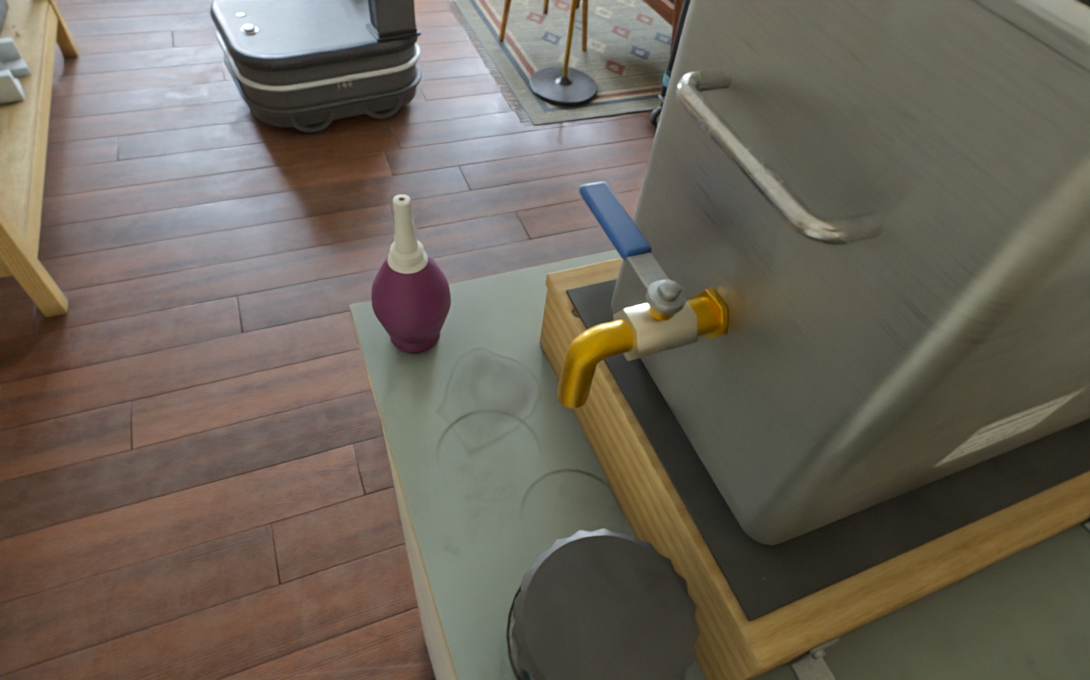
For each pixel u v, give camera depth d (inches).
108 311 61.70
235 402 57.03
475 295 20.92
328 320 63.85
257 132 81.33
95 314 61.32
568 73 96.40
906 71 7.23
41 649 43.66
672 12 89.43
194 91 85.34
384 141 82.97
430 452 17.22
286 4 81.08
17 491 50.12
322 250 69.73
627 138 89.27
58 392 55.80
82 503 50.07
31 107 67.38
